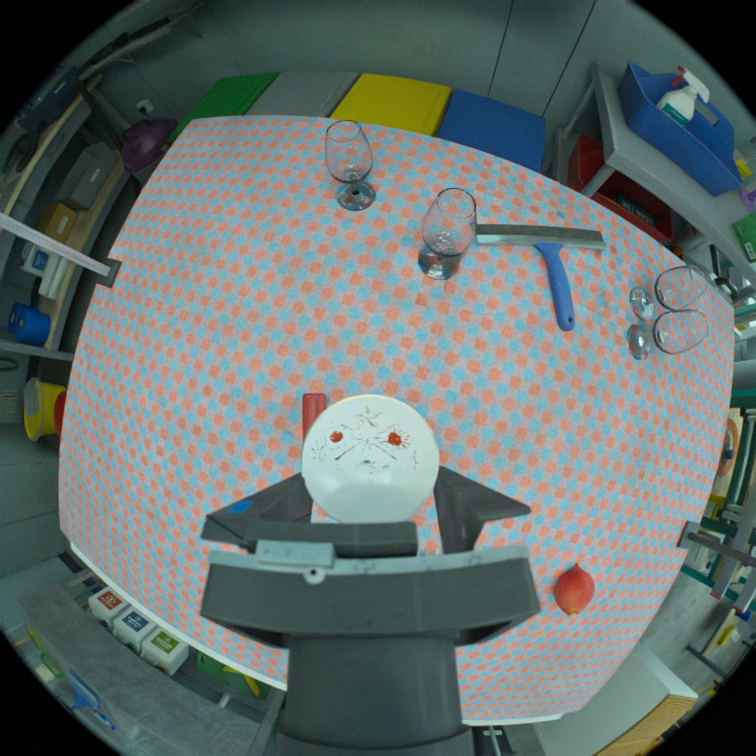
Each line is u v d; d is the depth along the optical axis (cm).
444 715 5.2
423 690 5.7
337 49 67.3
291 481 15.6
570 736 57.3
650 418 43.2
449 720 5.1
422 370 45.1
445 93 72.6
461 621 6.7
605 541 42.2
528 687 40.3
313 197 47.5
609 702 60.9
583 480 43.2
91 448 46.5
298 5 45.6
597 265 45.1
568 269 45.3
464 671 41.5
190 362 46.5
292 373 45.8
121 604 97.9
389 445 18.6
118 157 117.1
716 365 42.9
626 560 41.6
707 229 38.2
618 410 43.6
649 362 43.8
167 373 46.6
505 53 54.1
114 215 140.2
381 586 7.7
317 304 46.2
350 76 74.4
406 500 17.6
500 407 44.4
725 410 42.1
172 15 34.0
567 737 57.9
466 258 45.9
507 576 7.6
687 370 43.2
